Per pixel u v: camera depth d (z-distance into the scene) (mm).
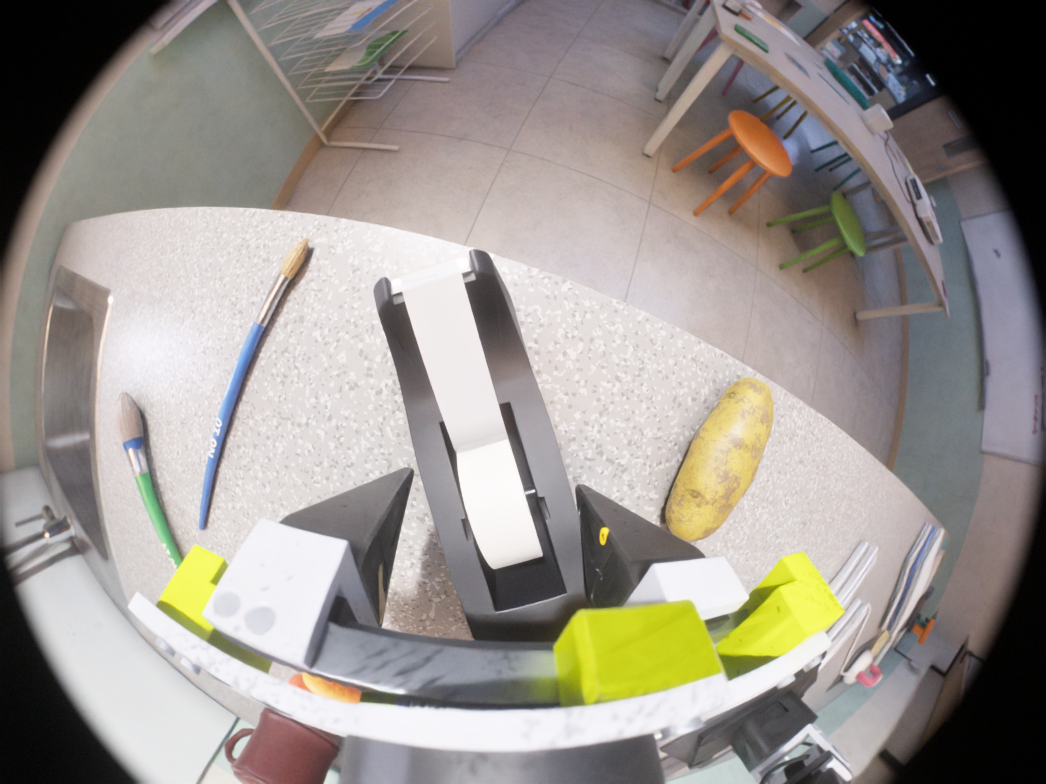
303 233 143
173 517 145
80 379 207
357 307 150
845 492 188
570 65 960
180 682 137
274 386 148
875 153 350
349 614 52
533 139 992
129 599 139
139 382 135
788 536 183
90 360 232
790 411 174
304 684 130
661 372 164
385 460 156
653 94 1000
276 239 141
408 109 937
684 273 1074
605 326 160
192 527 148
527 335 157
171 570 147
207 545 150
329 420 153
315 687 130
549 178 1011
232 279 140
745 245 1087
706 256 1076
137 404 136
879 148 353
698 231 1067
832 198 650
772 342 1127
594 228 1038
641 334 161
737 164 1057
